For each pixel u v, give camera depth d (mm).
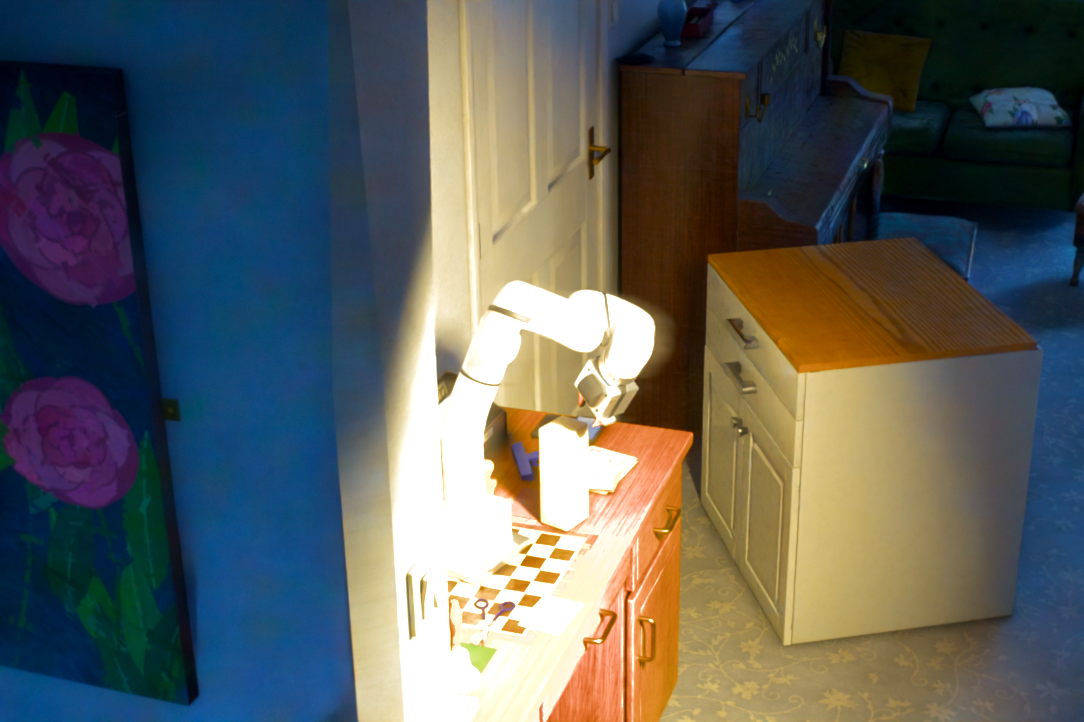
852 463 4043
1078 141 6694
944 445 4075
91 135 1683
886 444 4040
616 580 3265
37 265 1772
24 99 1694
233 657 1933
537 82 4234
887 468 4068
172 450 1842
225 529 1861
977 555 4228
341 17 1576
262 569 1865
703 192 4879
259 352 1749
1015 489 4169
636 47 5049
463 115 3769
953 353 3975
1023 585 4461
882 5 7363
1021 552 4618
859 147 5547
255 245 1699
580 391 3101
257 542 1852
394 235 1742
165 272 1750
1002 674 4089
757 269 4481
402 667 1908
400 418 1816
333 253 1673
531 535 3294
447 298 3812
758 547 4361
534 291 2995
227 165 1672
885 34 7312
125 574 1905
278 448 1791
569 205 4608
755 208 4844
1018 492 4175
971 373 4008
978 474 4129
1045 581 4477
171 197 1710
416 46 1738
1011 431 4097
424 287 1837
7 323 1818
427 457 1906
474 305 3954
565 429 3251
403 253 1771
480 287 3974
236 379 1774
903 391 3990
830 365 3922
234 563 1876
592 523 3333
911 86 7180
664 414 5212
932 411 4029
